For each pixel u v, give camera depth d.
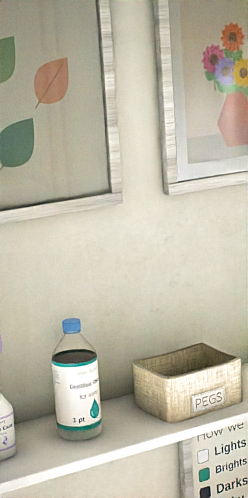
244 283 2.197
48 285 1.979
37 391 2.003
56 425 1.969
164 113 2.018
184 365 2.088
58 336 2.006
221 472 2.233
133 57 1.989
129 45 1.981
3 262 1.927
